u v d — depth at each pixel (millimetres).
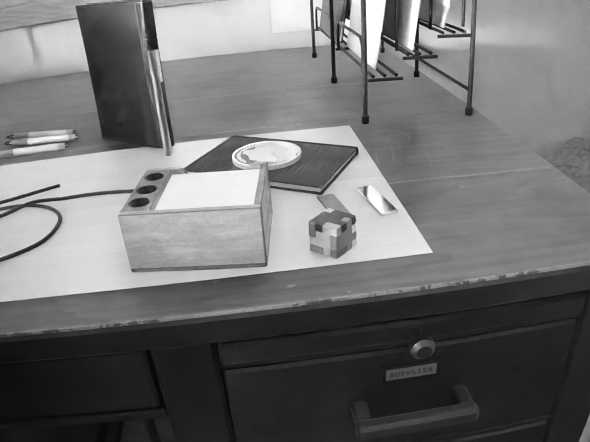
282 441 532
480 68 1538
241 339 450
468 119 819
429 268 470
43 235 570
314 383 498
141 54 720
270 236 536
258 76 1150
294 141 741
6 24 1288
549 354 521
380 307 448
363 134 782
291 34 1435
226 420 509
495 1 1447
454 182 621
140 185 517
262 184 499
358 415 498
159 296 459
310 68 1186
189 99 1022
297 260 495
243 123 864
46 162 775
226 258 483
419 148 721
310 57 1294
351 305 443
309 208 584
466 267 467
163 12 1366
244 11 1391
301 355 482
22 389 464
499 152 695
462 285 451
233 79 1141
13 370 452
